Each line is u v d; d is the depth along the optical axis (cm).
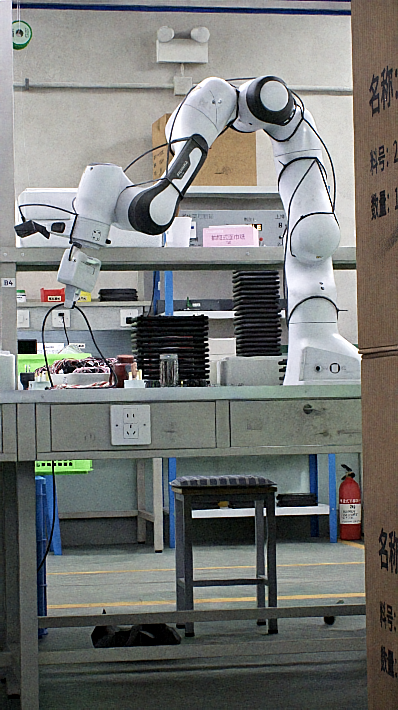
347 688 438.5
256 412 383.2
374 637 151.4
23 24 474.4
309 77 924.0
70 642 532.0
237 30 917.8
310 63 924.3
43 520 547.5
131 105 906.8
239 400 382.7
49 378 375.7
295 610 492.7
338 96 926.5
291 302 398.4
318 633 541.8
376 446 149.7
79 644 527.2
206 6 541.1
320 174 397.5
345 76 927.5
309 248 389.6
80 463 569.6
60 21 901.3
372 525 151.5
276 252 445.1
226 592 661.8
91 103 903.1
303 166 395.9
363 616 581.7
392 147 143.1
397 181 141.9
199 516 866.7
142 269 470.5
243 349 512.8
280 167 398.3
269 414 383.7
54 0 532.7
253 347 514.4
